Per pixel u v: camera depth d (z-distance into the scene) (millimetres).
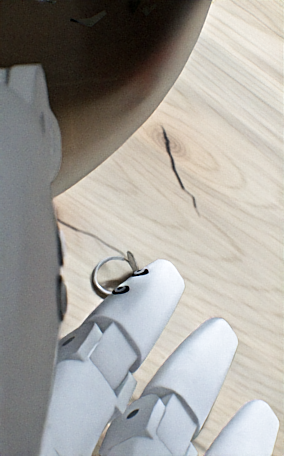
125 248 393
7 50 187
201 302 397
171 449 153
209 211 436
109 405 138
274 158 489
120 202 408
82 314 360
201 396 166
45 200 56
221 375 176
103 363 146
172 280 175
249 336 399
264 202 462
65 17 189
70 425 124
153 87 240
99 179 410
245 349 393
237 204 450
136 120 248
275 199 468
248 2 577
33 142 53
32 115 56
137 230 403
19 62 191
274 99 524
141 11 205
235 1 570
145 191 421
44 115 79
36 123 56
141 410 155
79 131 223
